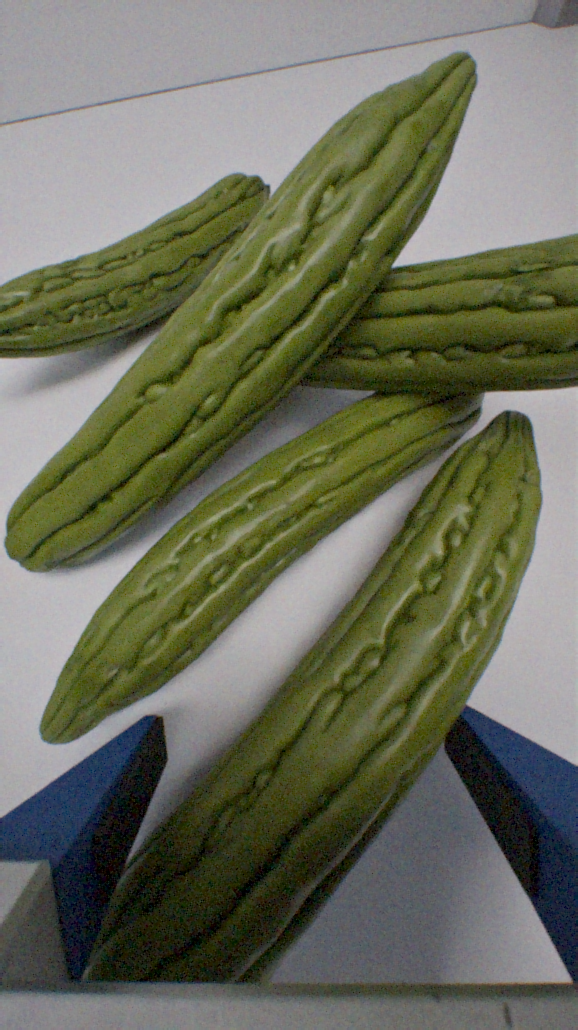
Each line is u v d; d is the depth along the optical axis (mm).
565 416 140
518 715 95
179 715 98
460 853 83
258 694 100
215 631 89
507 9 372
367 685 70
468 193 221
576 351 69
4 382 160
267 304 69
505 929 77
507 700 97
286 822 61
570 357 70
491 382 89
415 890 80
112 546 122
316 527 93
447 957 75
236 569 86
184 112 301
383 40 355
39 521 91
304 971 75
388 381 101
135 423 78
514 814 57
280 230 66
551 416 140
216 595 83
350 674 75
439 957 75
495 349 79
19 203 237
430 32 364
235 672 102
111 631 82
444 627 72
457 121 71
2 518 128
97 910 58
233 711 98
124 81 311
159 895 63
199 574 81
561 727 93
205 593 84
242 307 72
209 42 311
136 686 80
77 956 52
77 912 53
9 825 57
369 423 101
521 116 273
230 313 72
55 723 81
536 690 98
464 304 78
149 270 147
